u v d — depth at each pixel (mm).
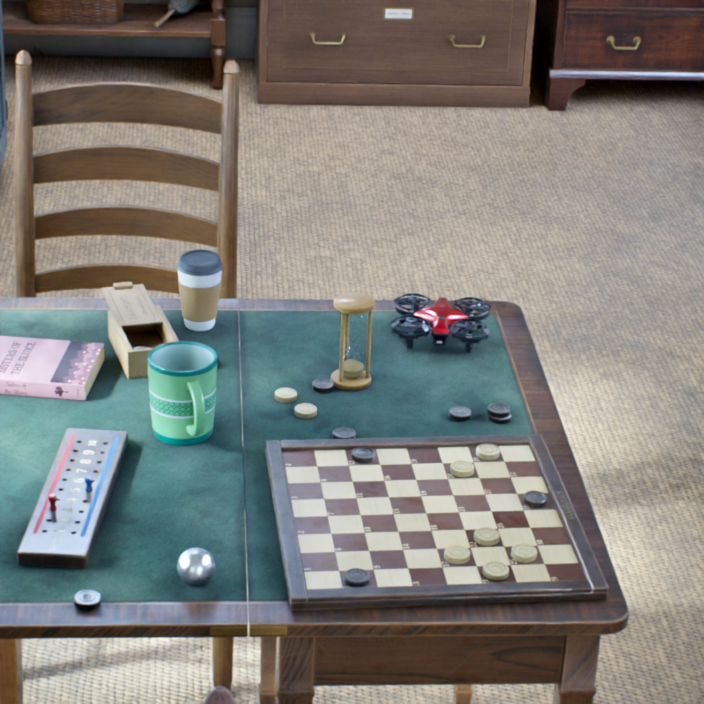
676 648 3282
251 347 2657
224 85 3118
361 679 2123
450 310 2688
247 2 6251
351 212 5085
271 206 5103
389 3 5771
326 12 5770
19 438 2393
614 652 3264
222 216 3165
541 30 6094
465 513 2245
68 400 2492
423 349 2673
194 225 3197
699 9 5823
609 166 5491
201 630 2037
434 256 4831
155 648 3223
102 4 5912
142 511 2242
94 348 2581
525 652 2122
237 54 6307
